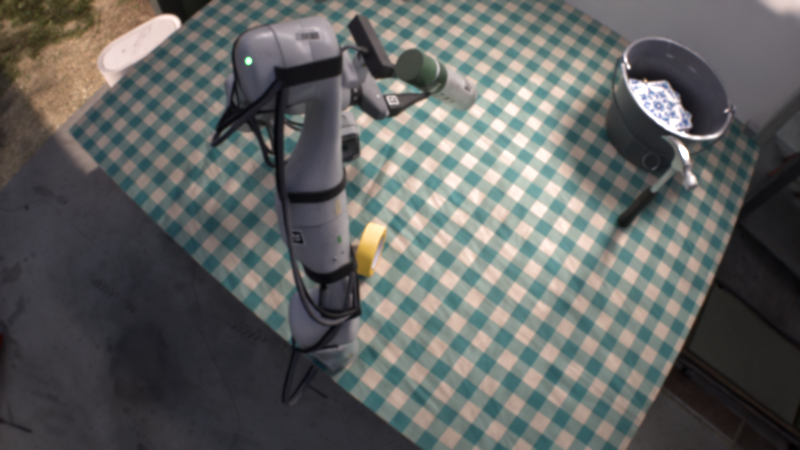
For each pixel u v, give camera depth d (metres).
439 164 1.245
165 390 1.738
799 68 1.064
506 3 1.471
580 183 1.236
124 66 1.821
